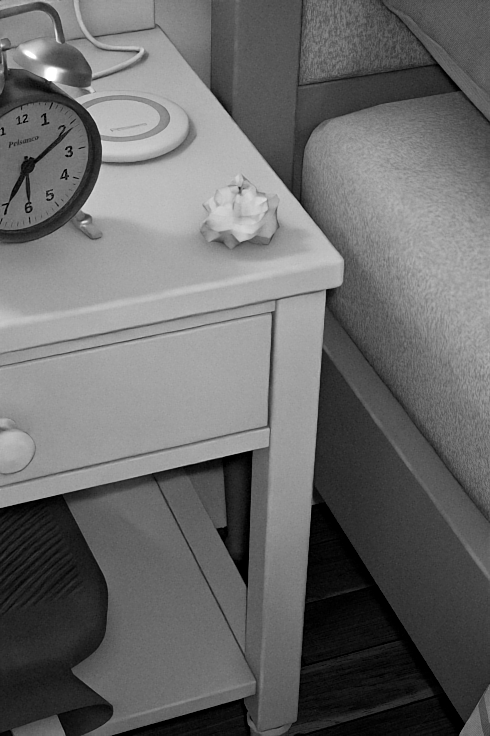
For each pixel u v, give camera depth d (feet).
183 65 3.685
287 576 3.554
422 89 4.125
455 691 3.387
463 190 3.536
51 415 3.024
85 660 3.805
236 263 2.980
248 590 3.681
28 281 2.912
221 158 3.318
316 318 3.123
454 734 4.419
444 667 3.419
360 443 3.632
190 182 3.231
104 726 3.649
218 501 5.024
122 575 4.049
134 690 3.731
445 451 3.418
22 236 2.913
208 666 3.798
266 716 3.831
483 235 3.391
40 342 2.849
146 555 4.112
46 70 2.767
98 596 3.796
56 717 3.537
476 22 3.525
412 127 3.791
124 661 3.805
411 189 3.573
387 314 3.573
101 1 3.747
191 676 3.771
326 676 4.583
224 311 3.032
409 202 3.533
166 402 3.115
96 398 3.041
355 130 3.819
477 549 3.172
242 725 4.425
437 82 4.129
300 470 3.365
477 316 3.218
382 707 4.492
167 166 3.284
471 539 3.196
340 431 3.744
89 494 4.305
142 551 4.124
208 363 3.096
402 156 3.687
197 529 4.199
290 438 3.296
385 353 3.631
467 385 3.244
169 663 3.803
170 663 3.804
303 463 3.355
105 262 2.972
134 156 3.272
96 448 3.118
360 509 3.721
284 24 3.813
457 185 3.556
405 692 4.540
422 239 3.443
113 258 2.984
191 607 3.960
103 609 3.782
